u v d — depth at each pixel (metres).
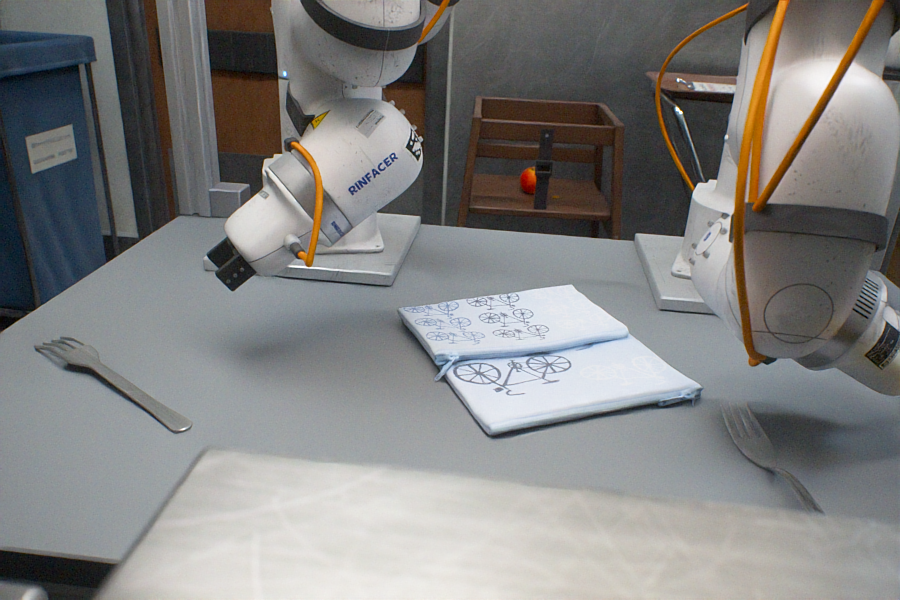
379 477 0.190
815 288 0.405
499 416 0.502
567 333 0.614
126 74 2.250
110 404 0.512
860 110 0.376
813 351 0.429
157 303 0.667
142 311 0.651
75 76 2.127
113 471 0.445
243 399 0.526
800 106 0.386
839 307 0.410
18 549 0.384
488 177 2.070
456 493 0.186
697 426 0.522
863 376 0.474
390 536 0.170
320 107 0.572
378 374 0.568
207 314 0.651
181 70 0.840
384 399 0.535
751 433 0.508
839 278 0.402
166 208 2.474
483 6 2.054
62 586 0.406
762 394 0.568
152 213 2.441
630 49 2.055
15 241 1.996
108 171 2.399
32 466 0.446
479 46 2.099
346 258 0.755
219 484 0.184
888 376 0.465
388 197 0.554
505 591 0.157
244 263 0.537
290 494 0.182
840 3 0.398
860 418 0.543
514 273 0.778
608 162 2.192
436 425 0.508
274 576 0.157
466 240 0.868
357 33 0.477
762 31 0.429
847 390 0.580
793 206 0.390
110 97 2.295
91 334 0.606
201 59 0.848
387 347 0.610
